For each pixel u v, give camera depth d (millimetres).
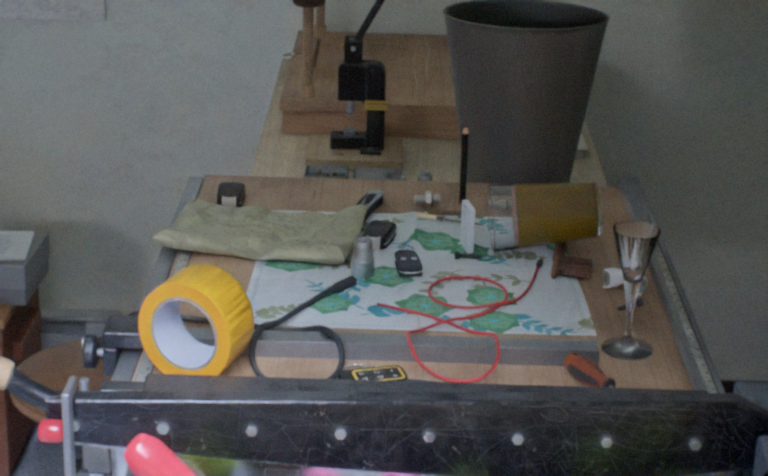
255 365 1778
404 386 1660
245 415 1594
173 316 1792
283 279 2036
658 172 3563
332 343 1819
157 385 1645
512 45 2478
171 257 2106
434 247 2154
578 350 1820
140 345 1822
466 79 2539
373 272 2055
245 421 1596
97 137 3546
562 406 1588
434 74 3099
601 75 3489
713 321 3683
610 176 3567
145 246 3632
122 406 1592
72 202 3597
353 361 1822
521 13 2657
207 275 1746
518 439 1595
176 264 2073
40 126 3538
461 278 2054
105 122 3534
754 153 3547
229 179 2386
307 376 1783
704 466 1609
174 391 1607
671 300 1971
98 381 2669
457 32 2521
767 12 3440
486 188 2384
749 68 3482
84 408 1593
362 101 2772
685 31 3455
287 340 1821
